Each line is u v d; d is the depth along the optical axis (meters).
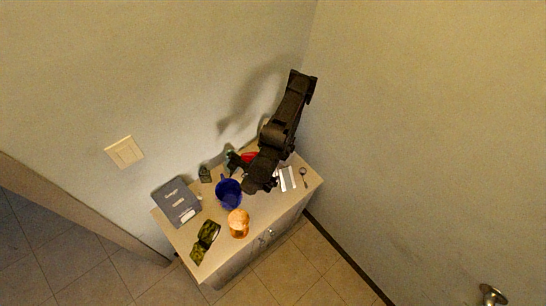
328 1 0.818
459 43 0.617
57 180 0.666
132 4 0.494
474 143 0.716
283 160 1.216
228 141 1.109
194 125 0.879
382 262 1.454
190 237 1.041
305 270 1.771
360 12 0.758
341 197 1.407
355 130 1.043
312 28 0.925
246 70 0.856
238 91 0.907
